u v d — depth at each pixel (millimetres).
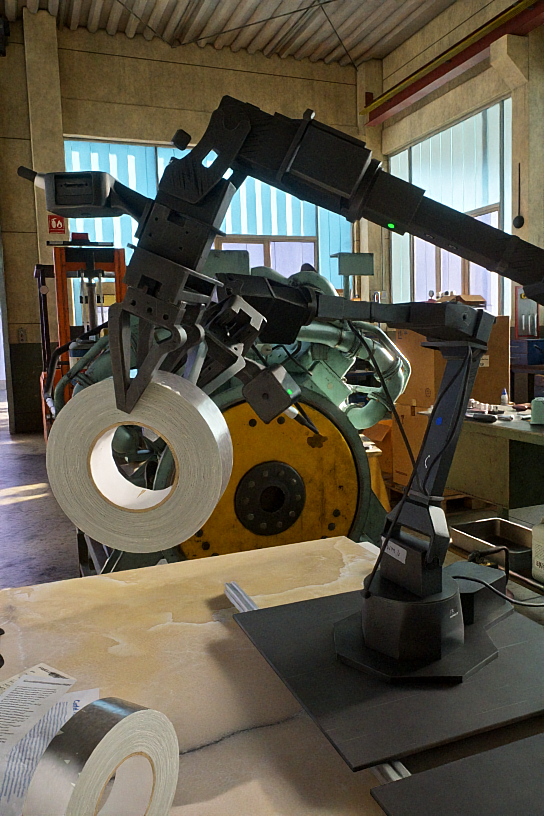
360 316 768
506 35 7493
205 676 846
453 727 676
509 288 8803
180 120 10232
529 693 734
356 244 11592
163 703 786
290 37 10237
